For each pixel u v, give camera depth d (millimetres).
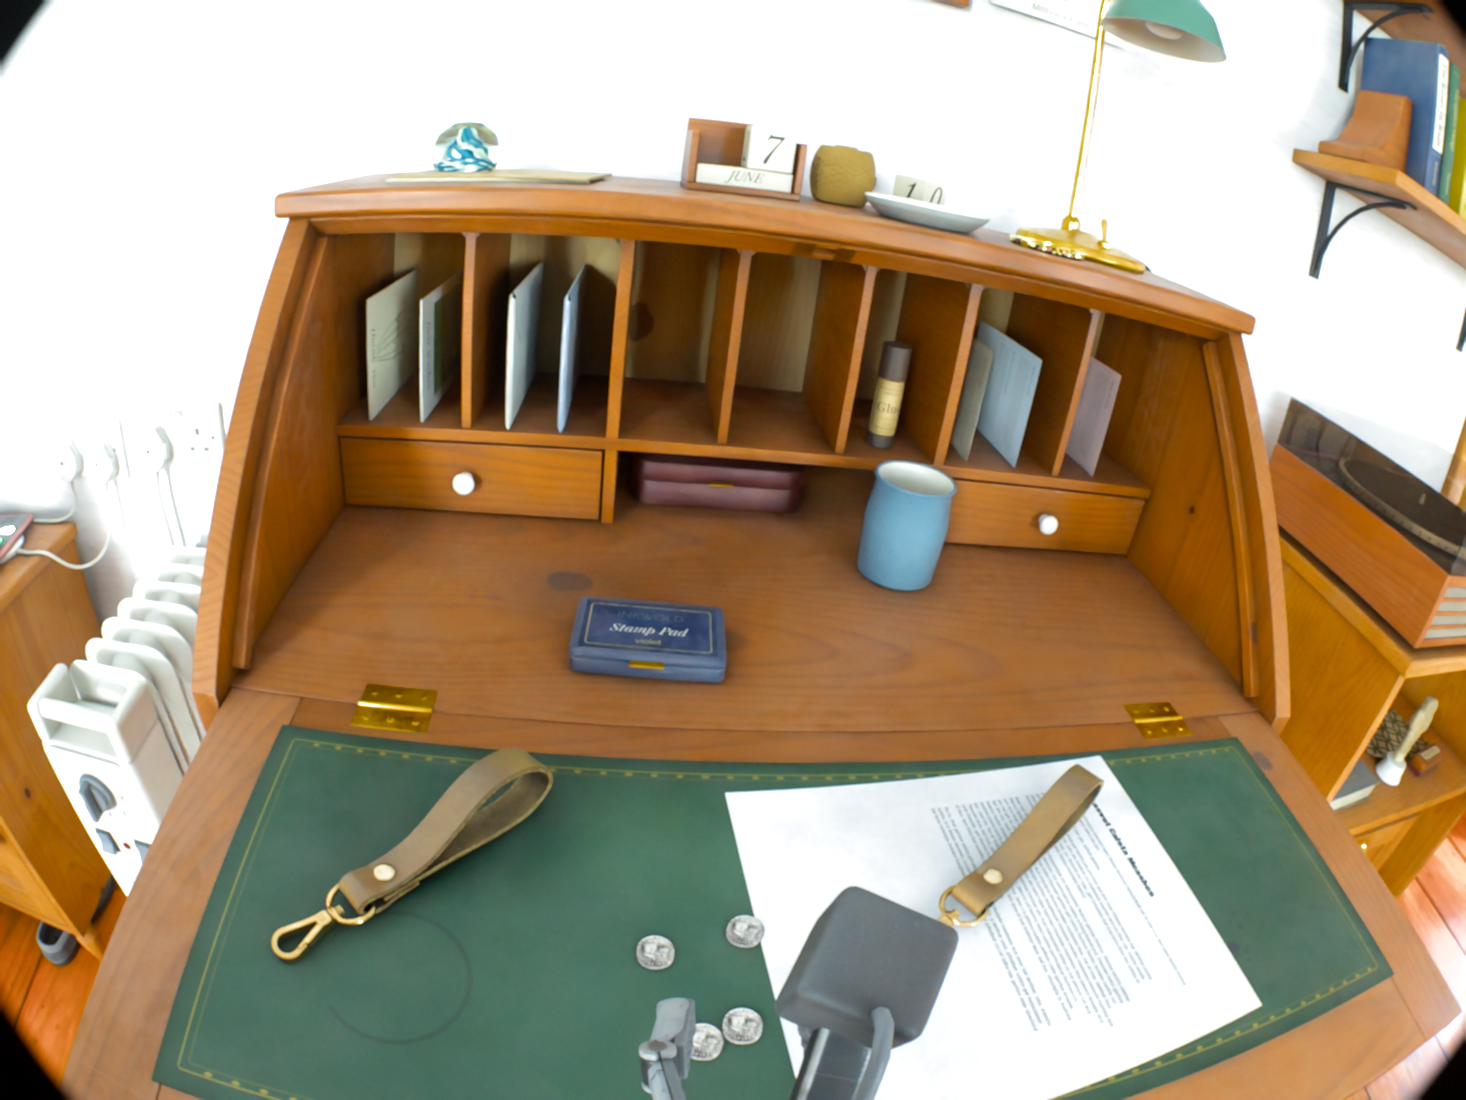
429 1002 273
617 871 359
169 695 649
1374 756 900
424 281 712
